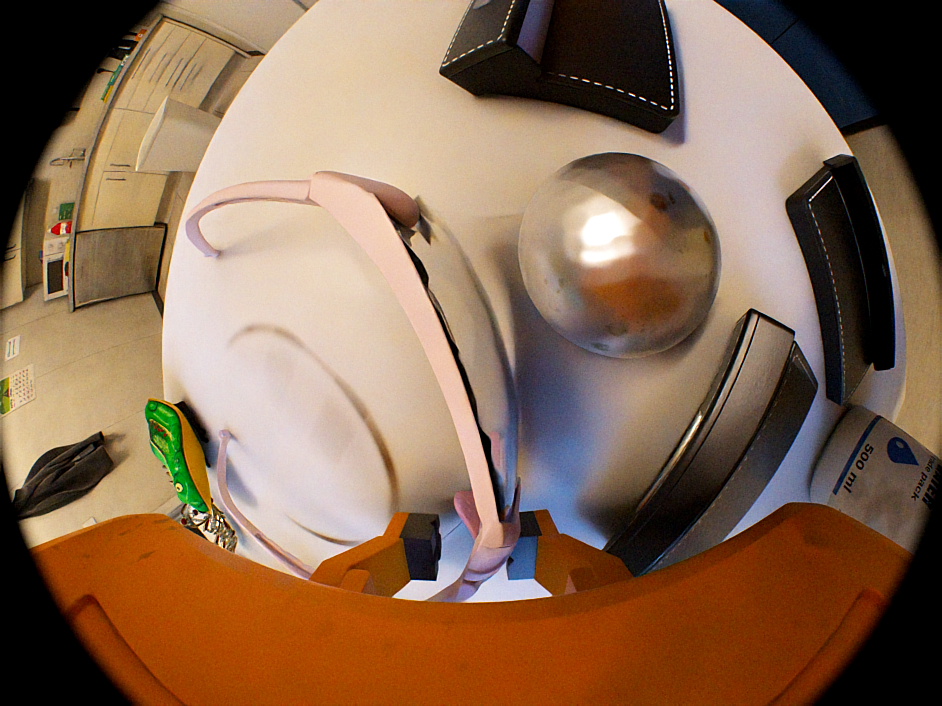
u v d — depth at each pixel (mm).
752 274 57
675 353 71
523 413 85
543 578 63
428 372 87
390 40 53
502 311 78
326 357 94
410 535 68
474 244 74
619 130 55
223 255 92
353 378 94
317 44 53
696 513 53
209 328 107
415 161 69
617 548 69
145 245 865
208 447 142
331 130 69
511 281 75
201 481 115
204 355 114
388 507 110
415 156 69
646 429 79
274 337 97
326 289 86
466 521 74
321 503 121
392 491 105
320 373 96
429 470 98
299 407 104
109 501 329
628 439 81
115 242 582
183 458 108
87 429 357
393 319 85
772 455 52
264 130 71
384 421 96
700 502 52
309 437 107
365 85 61
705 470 53
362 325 87
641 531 64
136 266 867
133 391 729
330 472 111
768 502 74
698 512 52
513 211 69
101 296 625
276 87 63
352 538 125
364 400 95
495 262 74
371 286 83
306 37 51
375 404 95
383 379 91
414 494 104
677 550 59
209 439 138
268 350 99
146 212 740
